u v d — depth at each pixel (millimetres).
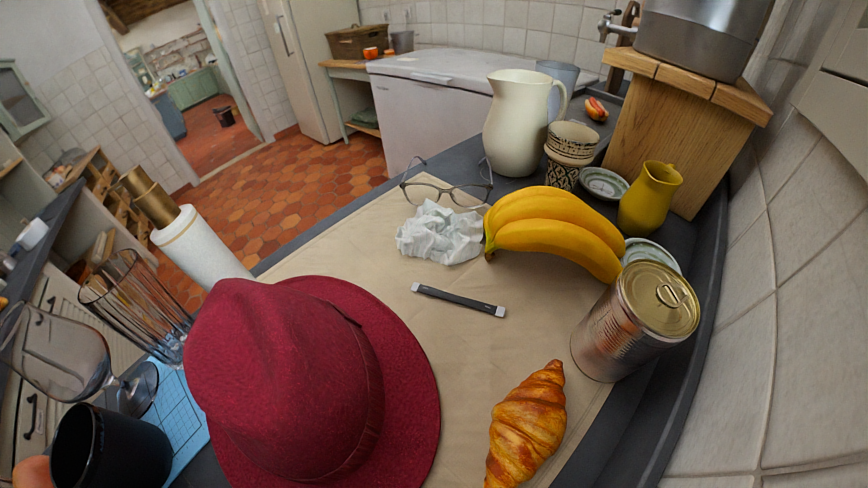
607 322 193
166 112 3162
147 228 1768
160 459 174
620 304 175
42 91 798
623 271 185
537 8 1028
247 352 165
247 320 171
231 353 161
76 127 1158
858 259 63
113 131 1432
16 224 652
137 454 151
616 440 205
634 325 165
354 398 181
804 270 108
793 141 166
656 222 314
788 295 116
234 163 2505
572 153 335
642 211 314
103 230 1164
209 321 170
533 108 350
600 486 172
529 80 380
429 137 1337
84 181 969
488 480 185
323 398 154
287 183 2085
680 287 176
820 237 100
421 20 1512
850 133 69
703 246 297
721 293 221
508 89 336
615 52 292
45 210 787
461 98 1033
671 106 296
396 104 1340
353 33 1446
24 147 787
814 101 115
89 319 680
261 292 171
